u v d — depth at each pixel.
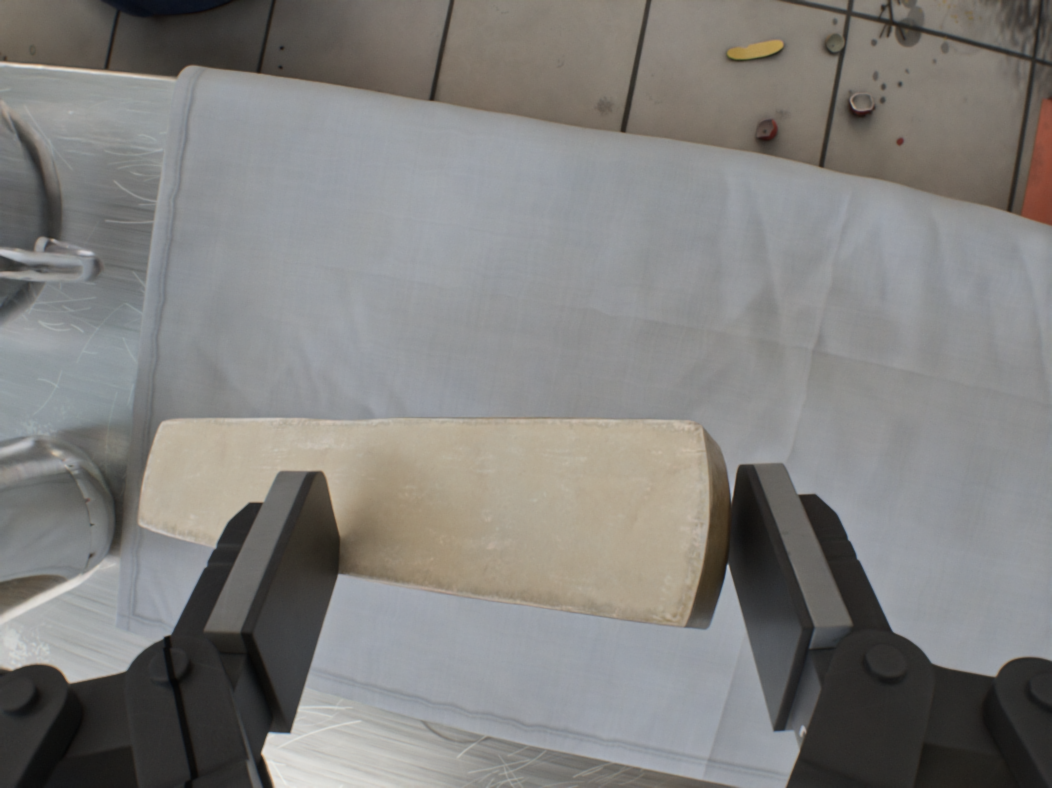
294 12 1.150
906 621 0.277
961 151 1.051
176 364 0.304
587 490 0.109
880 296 0.268
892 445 0.273
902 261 0.265
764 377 0.276
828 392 0.274
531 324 0.285
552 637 0.295
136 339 0.306
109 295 0.306
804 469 0.278
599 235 0.278
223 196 0.295
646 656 0.291
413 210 0.286
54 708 0.078
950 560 0.274
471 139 0.279
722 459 0.111
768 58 1.073
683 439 0.104
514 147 0.277
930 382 0.269
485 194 0.282
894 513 0.275
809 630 0.089
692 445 0.103
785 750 0.288
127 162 0.300
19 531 0.248
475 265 0.285
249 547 0.105
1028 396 0.265
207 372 0.302
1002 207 1.050
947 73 1.042
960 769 0.078
